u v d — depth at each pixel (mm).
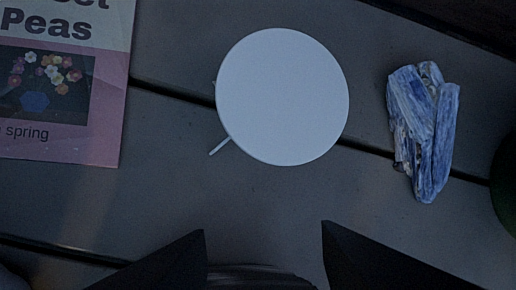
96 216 233
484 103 311
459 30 338
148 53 250
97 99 236
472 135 304
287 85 202
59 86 231
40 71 229
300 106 202
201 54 259
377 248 83
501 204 292
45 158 225
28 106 226
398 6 325
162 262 84
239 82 196
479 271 293
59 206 228
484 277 294
